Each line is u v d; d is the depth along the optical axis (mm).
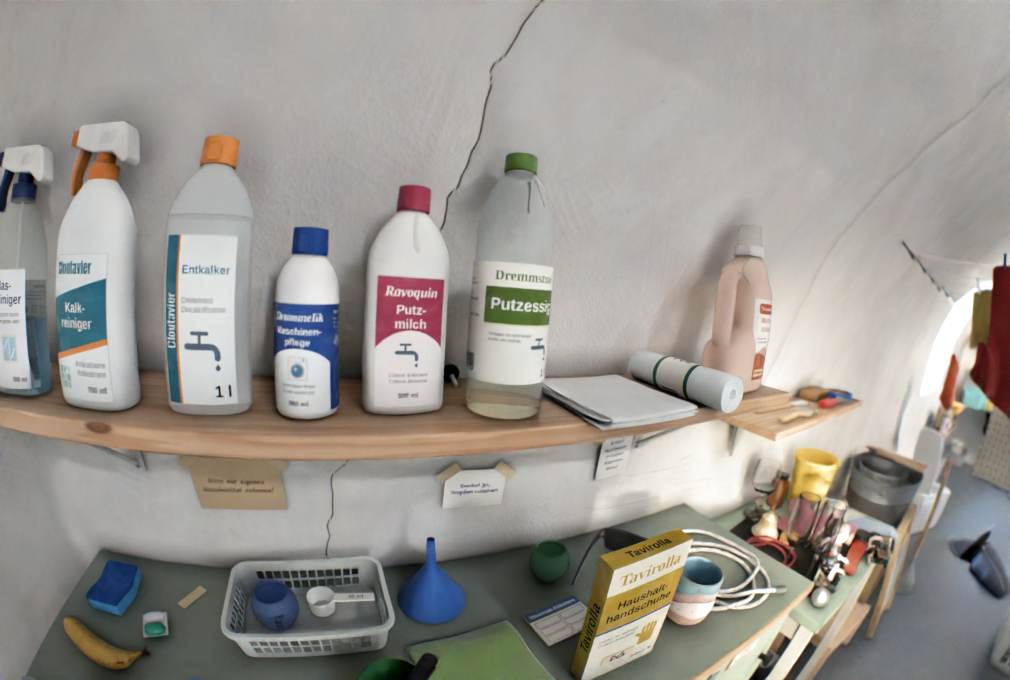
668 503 828
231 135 296
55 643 142
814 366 975
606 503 741
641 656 406
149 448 222
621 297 580
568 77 358
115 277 221
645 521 774
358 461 522
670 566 382
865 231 701
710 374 446
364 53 293
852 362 1142
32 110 154
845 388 1187
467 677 363
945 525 1402
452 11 285
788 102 414
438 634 443
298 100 301
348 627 421
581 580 584
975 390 2021
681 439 784
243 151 310
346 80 305
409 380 351
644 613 381
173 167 287
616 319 599
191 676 244
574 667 381
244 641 309
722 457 879
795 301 769
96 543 358
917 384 1802
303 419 311
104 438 202
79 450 338
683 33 330
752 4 293
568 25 317
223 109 276
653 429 416
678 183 487
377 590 489
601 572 360
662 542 386
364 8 262
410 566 587
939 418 2025
